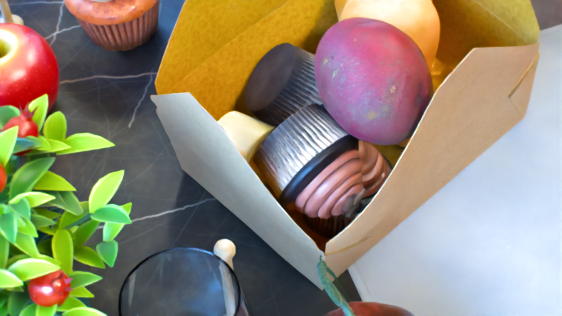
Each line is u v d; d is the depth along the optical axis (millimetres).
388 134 782
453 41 963
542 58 977
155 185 931
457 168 906
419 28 847
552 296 850
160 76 880
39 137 728
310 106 810
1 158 702
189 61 898
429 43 855
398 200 828
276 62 914
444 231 887
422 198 890
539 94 956
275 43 947
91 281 700
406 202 860
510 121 926
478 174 915
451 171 900
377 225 826
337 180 792
